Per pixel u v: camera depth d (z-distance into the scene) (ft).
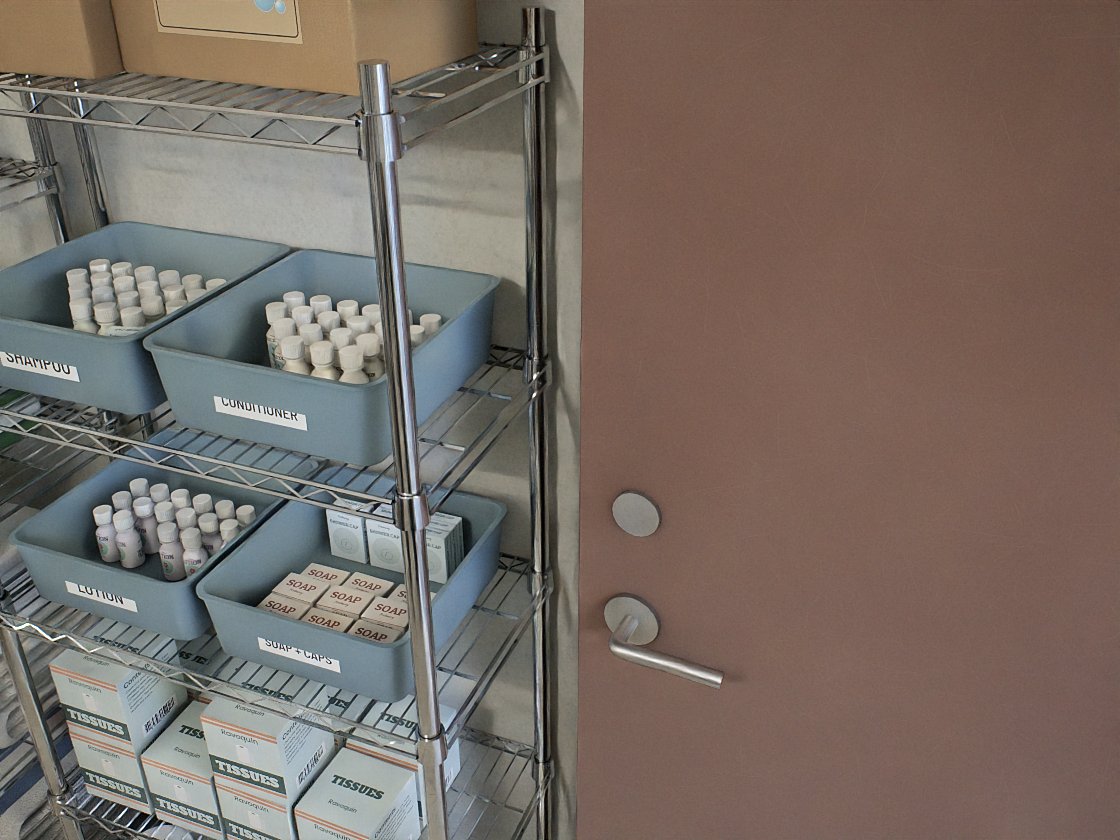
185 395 3.586
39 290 4.265
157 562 4.729
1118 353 2.681
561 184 3.899
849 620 3.406
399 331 3.030
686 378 3.268
